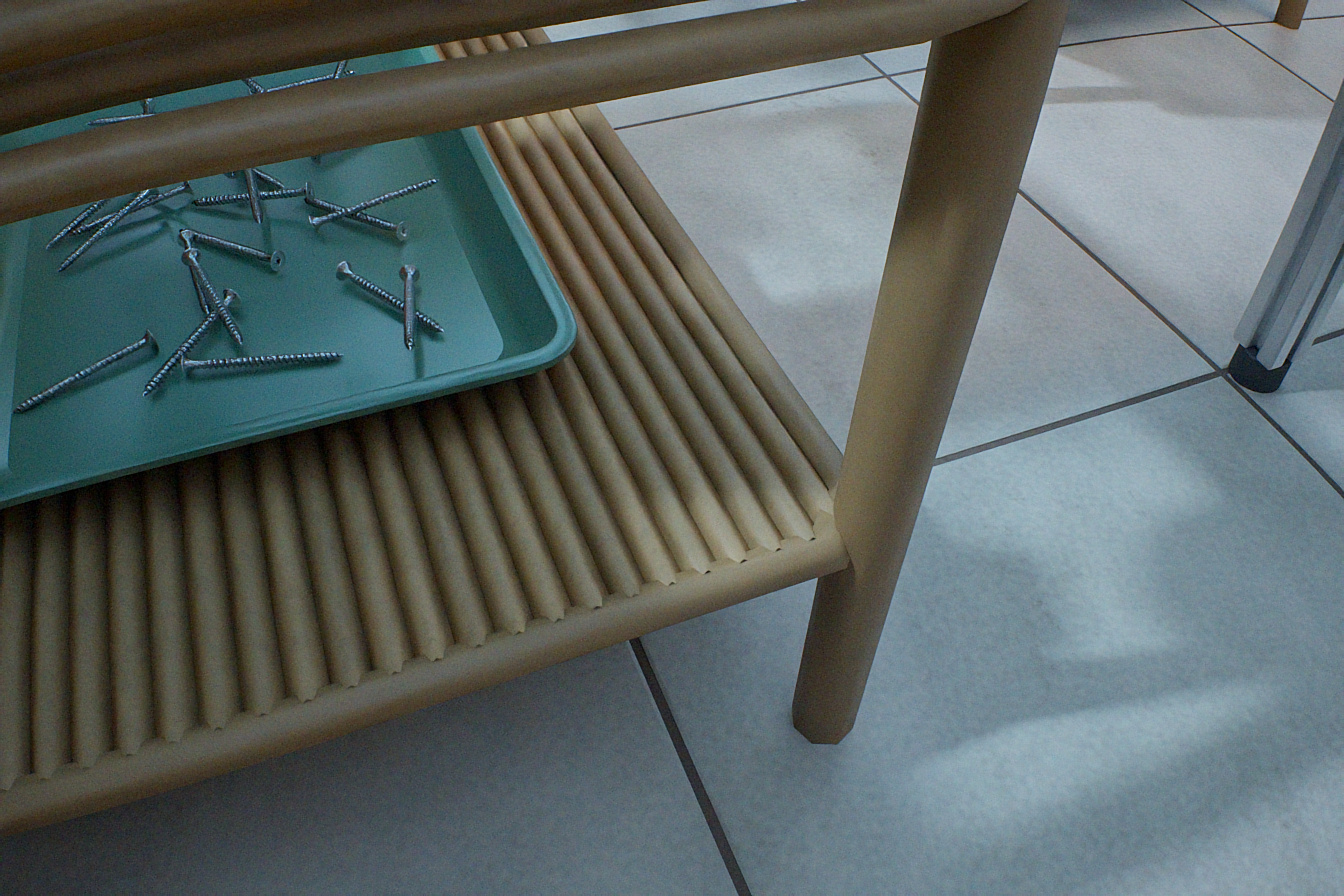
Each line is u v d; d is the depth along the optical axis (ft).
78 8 0.433
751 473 1.197
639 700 1.467
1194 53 2.965
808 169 2.467
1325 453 1.813
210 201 1.520
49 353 1.303
